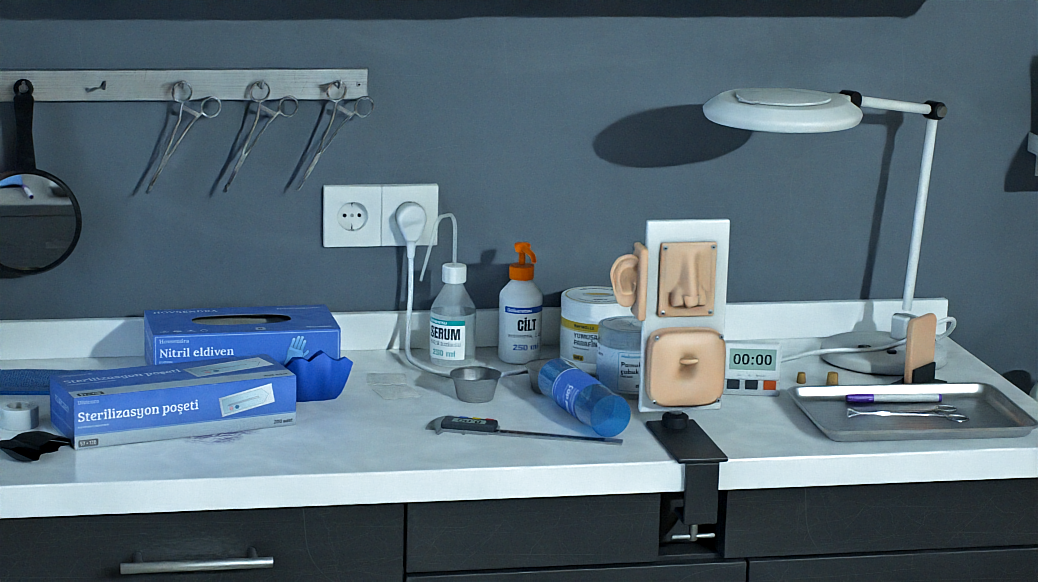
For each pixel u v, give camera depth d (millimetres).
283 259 3230
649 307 2893
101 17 3106
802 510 2916
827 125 2975
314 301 3252
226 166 3184
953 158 3381
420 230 3218
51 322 3173
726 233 2890
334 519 2802
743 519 2903
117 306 3201
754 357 3096
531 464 2819
